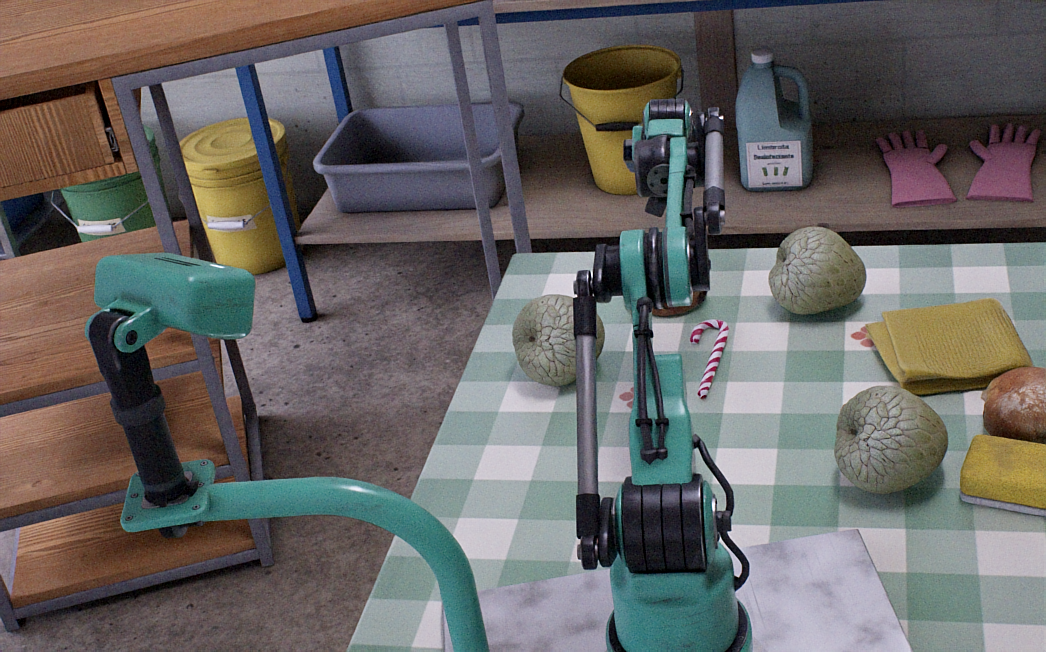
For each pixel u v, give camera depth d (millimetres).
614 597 1067
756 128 3004
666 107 1354
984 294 1652
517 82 3481
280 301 3423
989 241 3209
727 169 3201
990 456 1352
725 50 3326
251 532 2547
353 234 3182
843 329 1631
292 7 2150
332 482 979
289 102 3638
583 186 3228
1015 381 1410
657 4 2749
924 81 3276
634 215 3075
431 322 3243
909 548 1310
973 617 1226
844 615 1226
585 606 1279
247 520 2608
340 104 3540
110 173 2168
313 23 2126
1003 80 3238
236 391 3108
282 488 980
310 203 3789
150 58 2098
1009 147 3056
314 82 3593
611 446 1503
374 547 2594
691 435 1042
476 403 1606
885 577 1282
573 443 1517
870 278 1716
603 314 1730
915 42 3231
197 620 2492
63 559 2585
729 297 1724
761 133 3007
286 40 2132
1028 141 3079
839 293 1620
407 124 3437
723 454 1465
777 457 1449
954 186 2989
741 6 2718
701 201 3088
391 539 2607
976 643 1201
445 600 1017
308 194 3775
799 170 3034
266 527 2646
